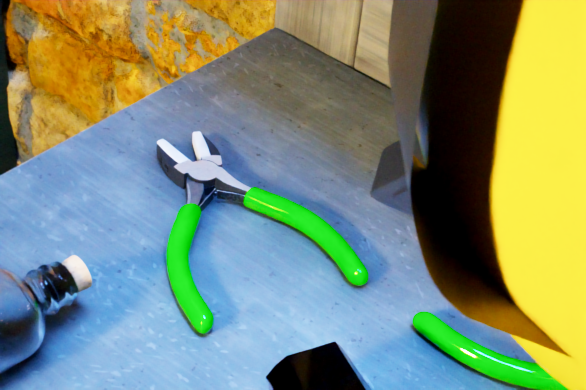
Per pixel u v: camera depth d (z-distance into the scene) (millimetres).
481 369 480
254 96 615
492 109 56
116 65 953
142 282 500
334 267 522
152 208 537
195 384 461
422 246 58
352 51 645
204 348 476
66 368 459
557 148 52
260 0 789
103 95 975
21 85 1053
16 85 1053
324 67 645
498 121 56
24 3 978
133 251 514
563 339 60
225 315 491
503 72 55
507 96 55
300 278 514
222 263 515
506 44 54
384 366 480
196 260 515
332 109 615
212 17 843
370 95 629
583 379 62
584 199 52
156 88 930
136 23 899
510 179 57
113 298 491
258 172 567
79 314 482
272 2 784
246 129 592
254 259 520
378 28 625
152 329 480
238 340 481
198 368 467
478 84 57
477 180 60
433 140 64
